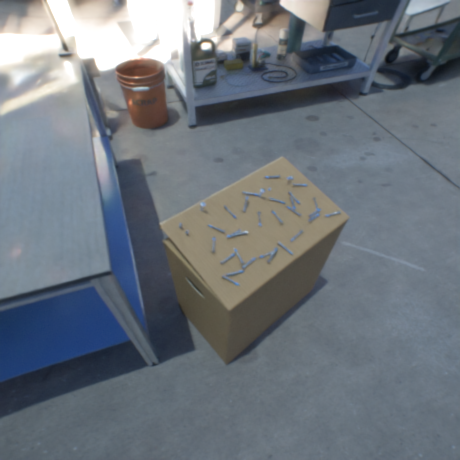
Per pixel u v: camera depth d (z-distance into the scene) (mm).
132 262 1174
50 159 813
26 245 635
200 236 844
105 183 1454
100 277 608
